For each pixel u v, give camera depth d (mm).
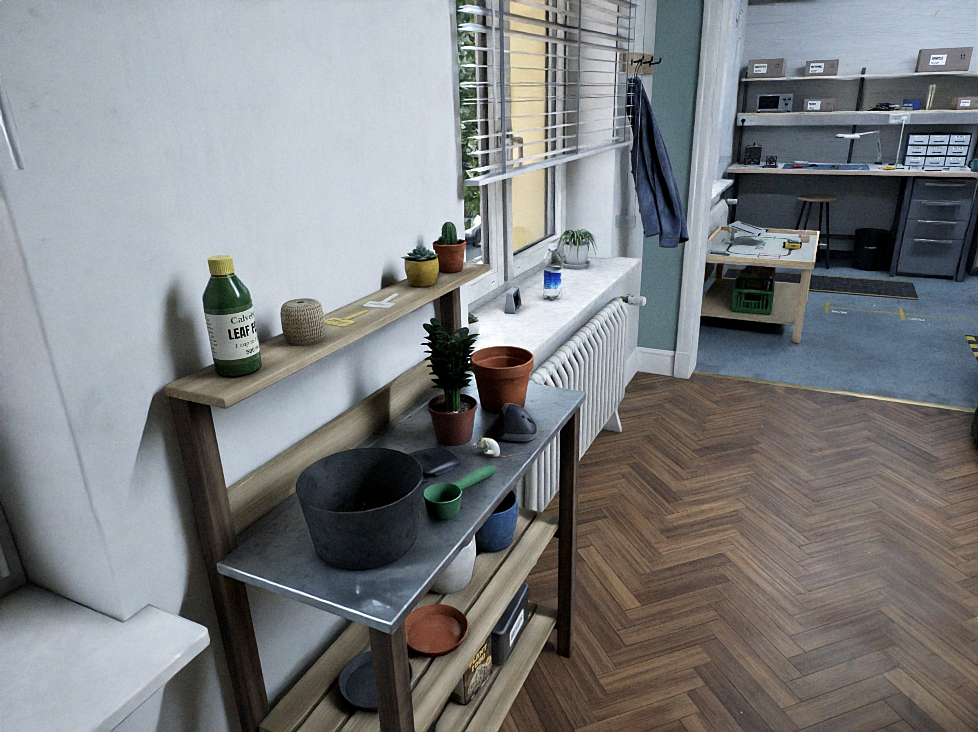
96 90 921
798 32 6215
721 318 5060
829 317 5011
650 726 1831
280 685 1459
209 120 1093
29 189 861
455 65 1754
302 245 1330
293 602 1460
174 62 1021
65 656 1010
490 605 1605
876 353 4316
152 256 1033
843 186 6479
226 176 1139
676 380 4006
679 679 1974
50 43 859
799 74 6323
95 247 950
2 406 1014
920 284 5762
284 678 1468
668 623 2182
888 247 6443
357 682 1397
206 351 1152
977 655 2026
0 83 729
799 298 4429
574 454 1800
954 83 5854
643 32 3287
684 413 3594
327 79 1328
